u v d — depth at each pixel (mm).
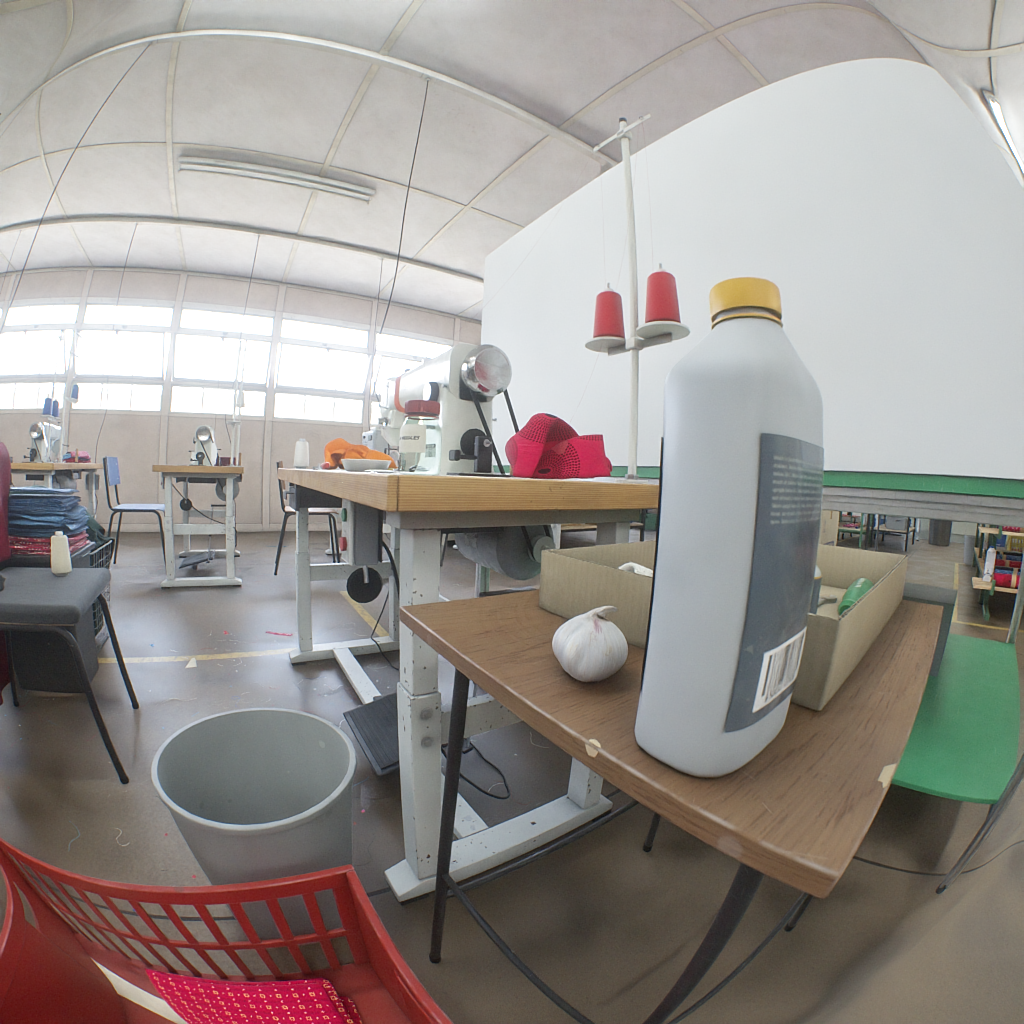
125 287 3580
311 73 1633
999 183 209
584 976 403
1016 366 330
